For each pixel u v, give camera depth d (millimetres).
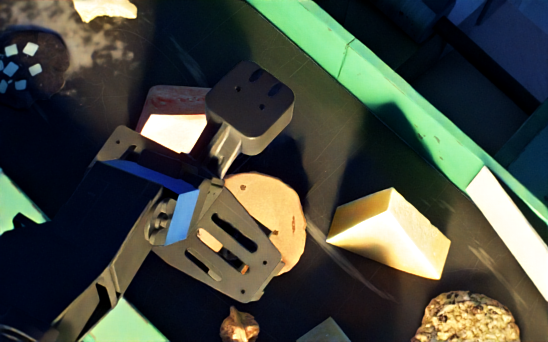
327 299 855
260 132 591
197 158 614
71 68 919
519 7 1661
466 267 876
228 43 942
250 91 604
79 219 505
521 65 1363
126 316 773
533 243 824
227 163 606
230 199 628
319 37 903
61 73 912
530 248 834
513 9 1420
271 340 837
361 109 927
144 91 915
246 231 623
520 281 875
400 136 925
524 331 857
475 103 1300
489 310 848
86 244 495
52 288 478
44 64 912
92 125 898
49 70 910
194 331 835
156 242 528
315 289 857
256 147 602
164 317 837
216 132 597
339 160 905
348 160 906
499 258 882
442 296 854
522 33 1398
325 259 868
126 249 503
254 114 597
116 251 493
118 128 651
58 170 879
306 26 907
